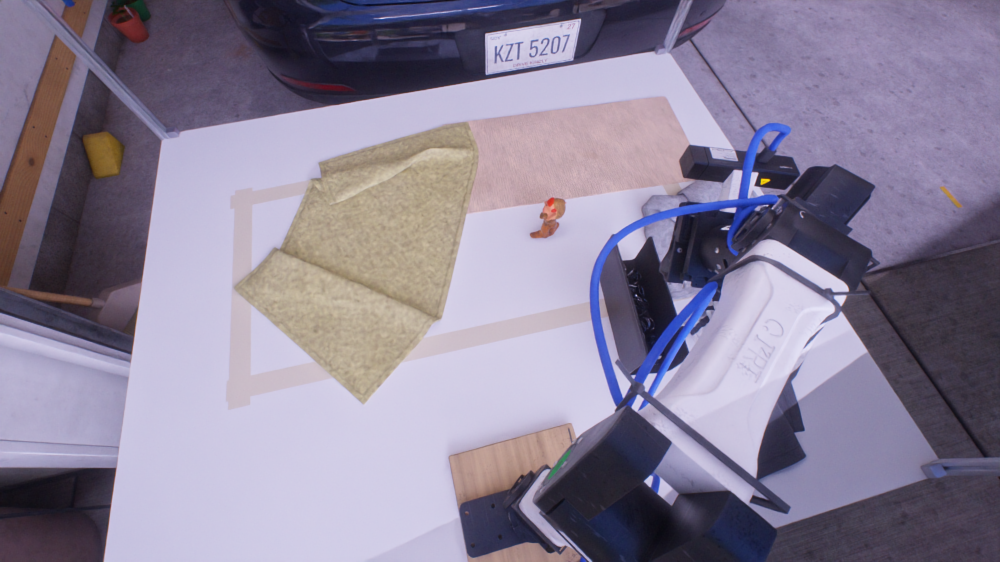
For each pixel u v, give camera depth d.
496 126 0.958
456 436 0.662
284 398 0.687
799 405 0.687
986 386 1.427
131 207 1.738
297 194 0.872
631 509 0.255
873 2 2.408
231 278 0.784
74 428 0.964
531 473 0.516
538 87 1.020
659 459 0.214
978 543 1.222
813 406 0.686
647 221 0.372
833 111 2.011
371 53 1.232
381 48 1.222
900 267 1.634
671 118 0.972
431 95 1.006
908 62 2.175
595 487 0.236
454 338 0.734
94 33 2.016
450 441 0.659
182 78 2.089
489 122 0.963
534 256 0.809
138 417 0.672
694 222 0.480
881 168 1.855
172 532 0.602
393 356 0.715
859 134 1.945
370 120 0.968
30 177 1.506
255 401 0.685
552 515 0.268
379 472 0.639
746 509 0.205
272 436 0.661
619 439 0.219
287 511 0.615
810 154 1.889
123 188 1.781
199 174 0.894
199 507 0.616
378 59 1.251
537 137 0.943
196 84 2.070
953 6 2.396
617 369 0.712
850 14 2.356
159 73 2.104
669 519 0.247
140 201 1.752
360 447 0.654
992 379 1.438
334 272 0.777
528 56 1.331
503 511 0.597
